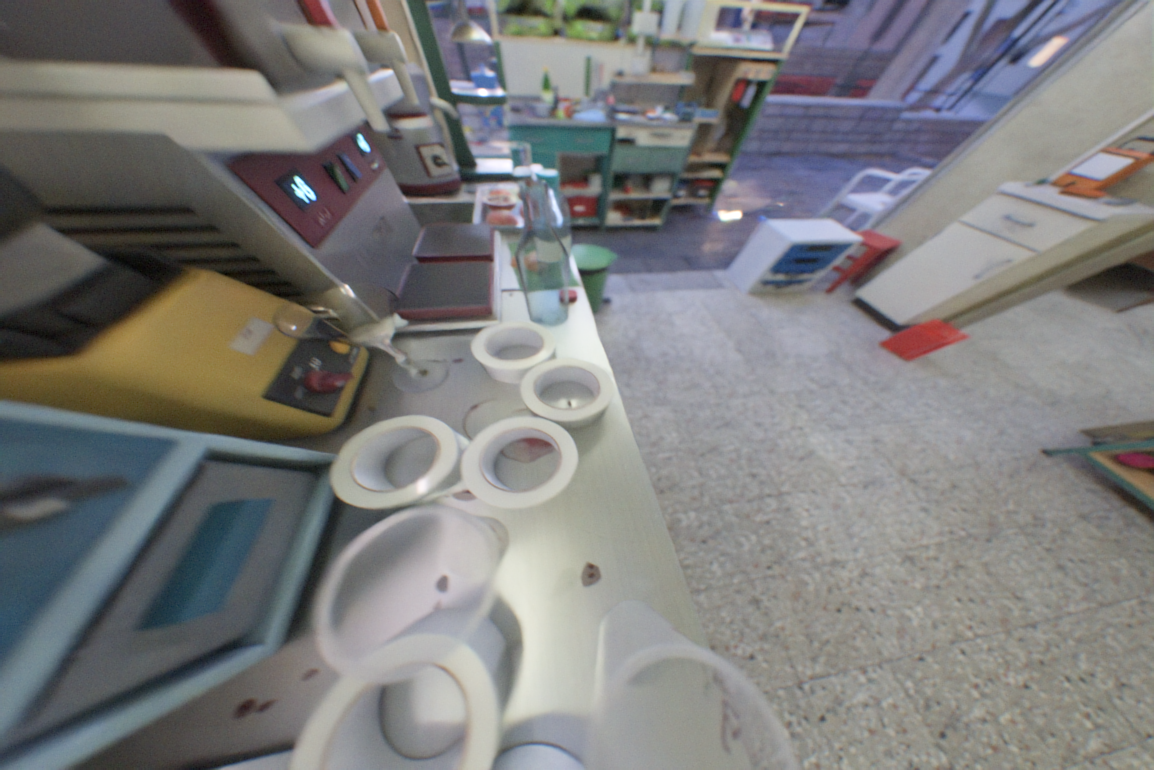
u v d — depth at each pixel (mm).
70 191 201
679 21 1724
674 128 1859
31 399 175
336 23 195
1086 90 1164
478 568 238
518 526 260
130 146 183
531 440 316
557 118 1740
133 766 168
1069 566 971
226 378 212
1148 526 1070
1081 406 1445
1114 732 729
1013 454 1246
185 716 181
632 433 328
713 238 2571
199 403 204
